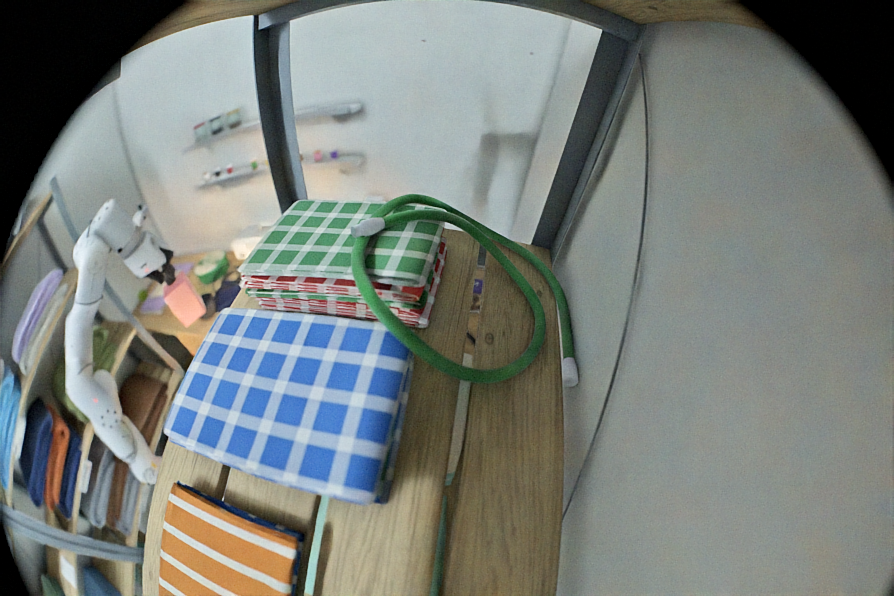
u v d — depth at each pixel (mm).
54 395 345
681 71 88
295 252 272
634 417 199
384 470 217
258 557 177
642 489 172
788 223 61
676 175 144
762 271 86
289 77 182
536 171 670
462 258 389
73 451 375
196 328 907
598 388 264
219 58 253
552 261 417
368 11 283
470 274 376
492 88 549
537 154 674
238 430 197
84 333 232
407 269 269
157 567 157
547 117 570
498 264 393
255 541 182
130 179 511
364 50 419
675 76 98
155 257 369
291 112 235
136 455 475
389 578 210
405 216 285
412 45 419
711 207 116
